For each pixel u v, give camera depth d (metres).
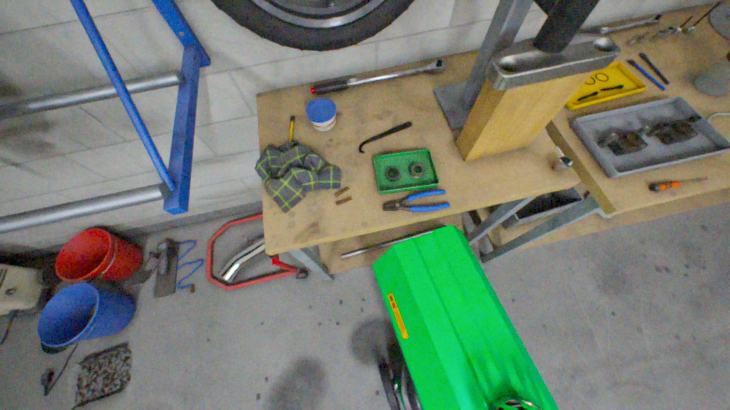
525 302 1.385
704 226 1.503
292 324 1.405
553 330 1.322
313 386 1.278
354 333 1.368
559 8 0.437
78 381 1.343
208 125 0.997
